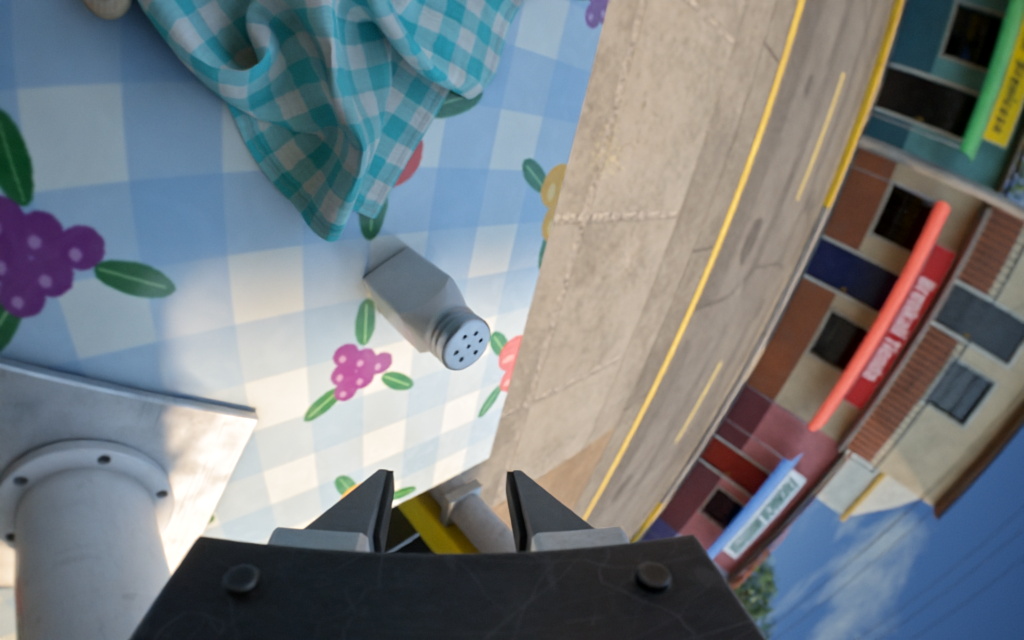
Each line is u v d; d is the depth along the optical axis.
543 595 0.061
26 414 0.163
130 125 0.158
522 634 0.054
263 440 0.310
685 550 0.071
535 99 0.329
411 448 0.455
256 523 0.344
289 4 0.155
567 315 2.086
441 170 0.306
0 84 0.107
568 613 0.058
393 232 0.305
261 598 0.054
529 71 0.310
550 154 0.375
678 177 2.197
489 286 0.410
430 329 0.269
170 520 0.254
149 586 0.167
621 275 2.281
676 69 1.692
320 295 0.288
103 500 0.185
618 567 0.067
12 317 0.149
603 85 1.438
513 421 2.263
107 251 0.176
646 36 1.451
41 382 0.165
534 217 0.404
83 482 0.184
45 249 0.152
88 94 0.138
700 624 0.054
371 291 0.302
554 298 1.926
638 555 0.070
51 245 0.153
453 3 0.235
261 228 0.235
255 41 0.157
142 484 0.227
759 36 2.093
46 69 0.119
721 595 0.059
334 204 0.213
